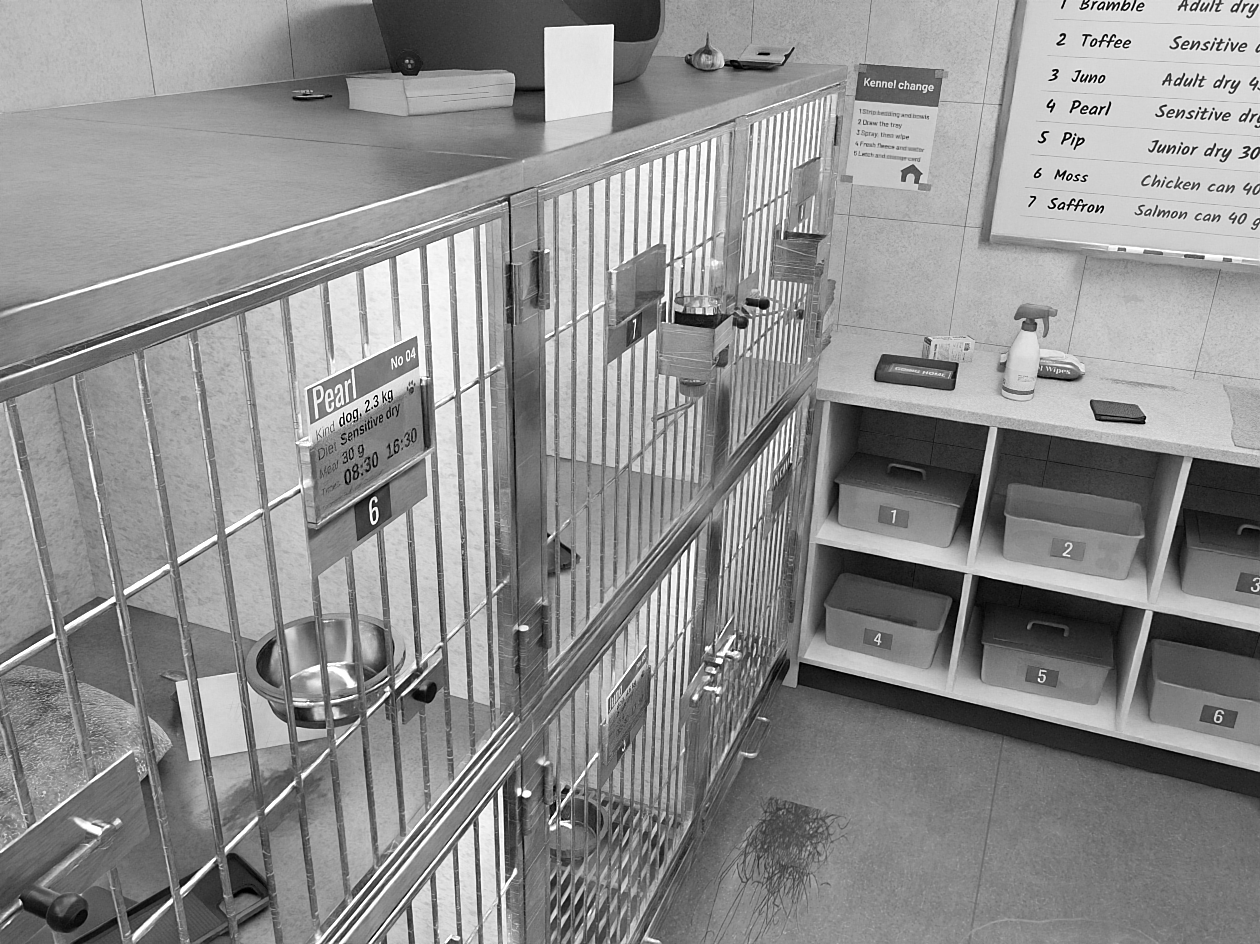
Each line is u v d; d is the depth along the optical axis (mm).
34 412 1406
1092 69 2600
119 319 646
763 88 1790
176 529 1437
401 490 961
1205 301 2703
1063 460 2978
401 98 1347
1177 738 2685
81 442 1445
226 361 1296
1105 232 2719
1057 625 2836
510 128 1274
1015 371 2579
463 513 1091
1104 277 2769
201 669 1398
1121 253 2678
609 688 2191
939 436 3084
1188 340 2750
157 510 1438
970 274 2890
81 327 622
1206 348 2741
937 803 2629
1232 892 2393
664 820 2228
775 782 2684
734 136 1674
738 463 2039
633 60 1760
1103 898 2368
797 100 1976
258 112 1357
